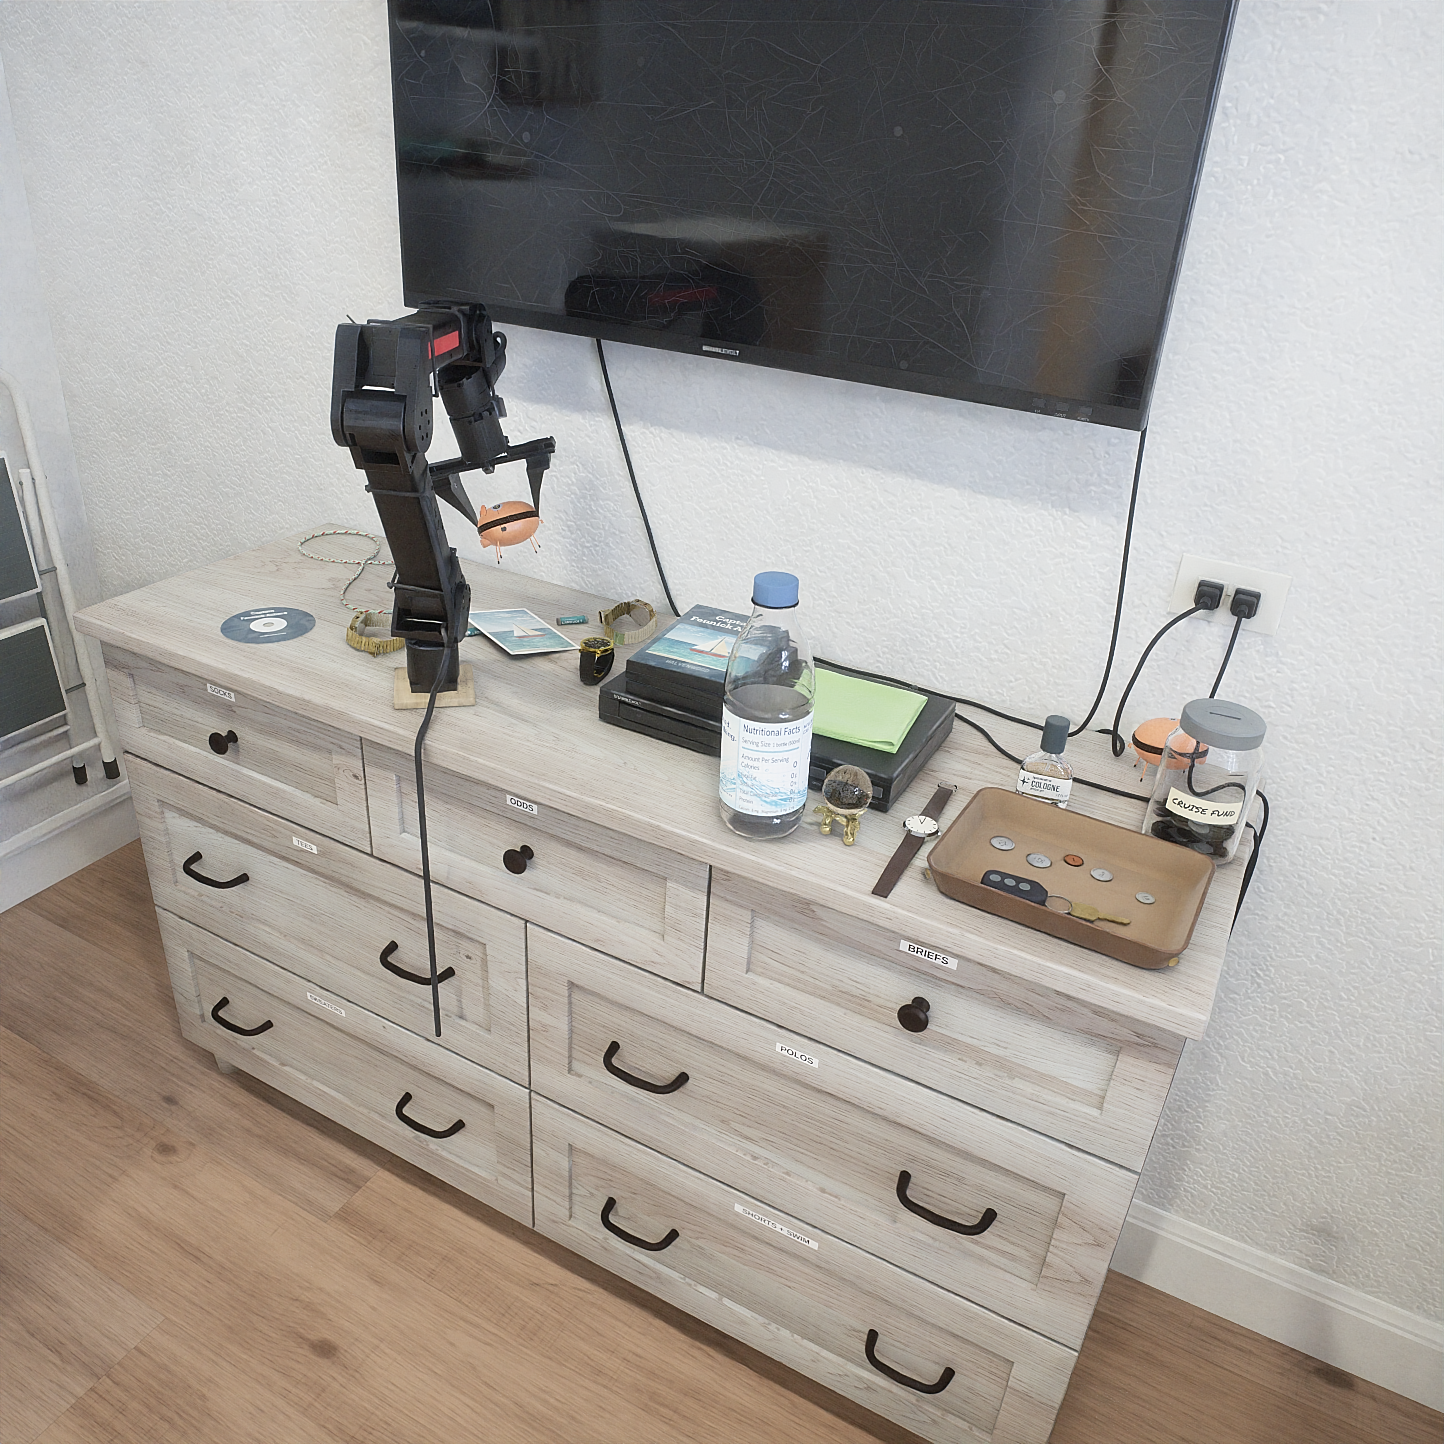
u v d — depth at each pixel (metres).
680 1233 1.480
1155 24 1.026
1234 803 1.120
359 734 1.346
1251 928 1.434
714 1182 1.396
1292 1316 1.613
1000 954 1.040
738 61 1.214
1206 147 1.054
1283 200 1.123
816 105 1.195
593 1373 1.546
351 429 1.126
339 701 1.363
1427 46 1.023
